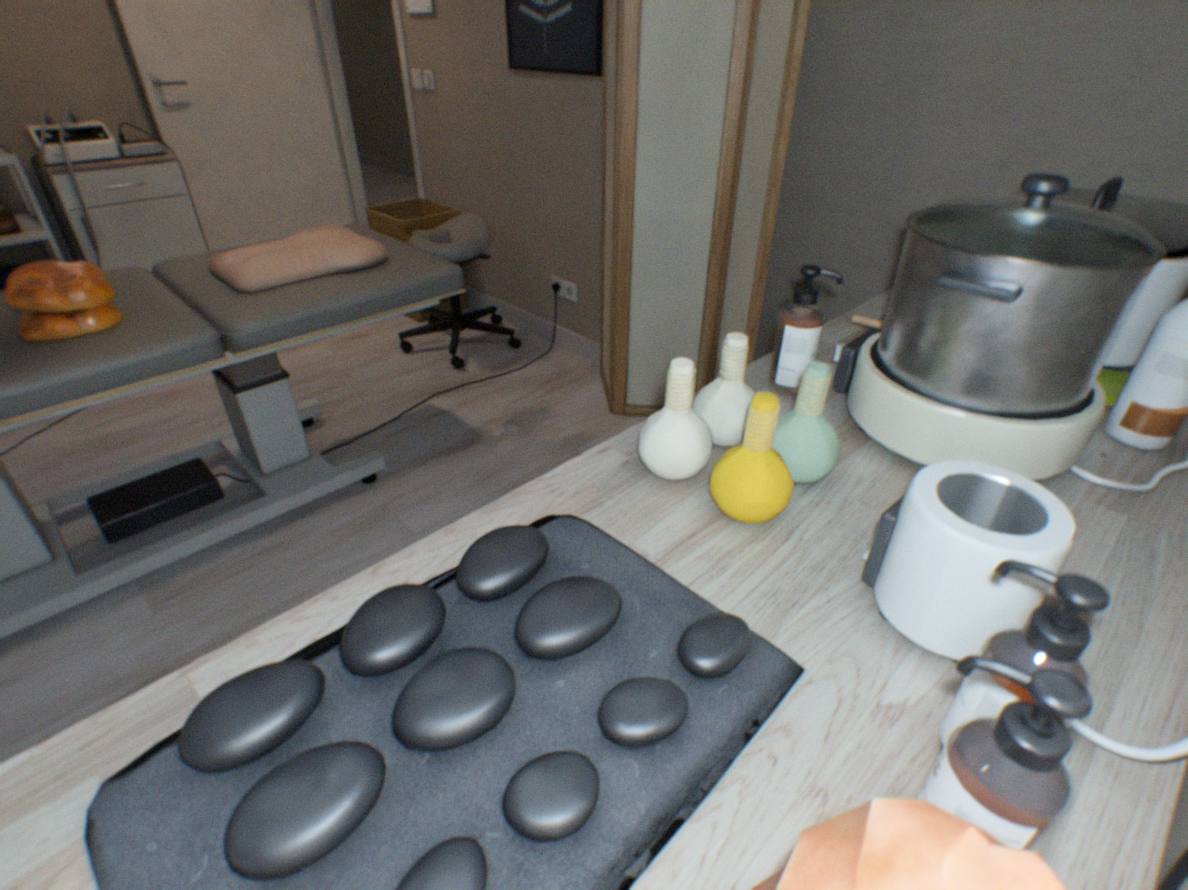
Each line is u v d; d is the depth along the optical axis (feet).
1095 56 4.457
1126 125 4.477
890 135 5.585
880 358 2.475
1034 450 2.153
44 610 5.306
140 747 1.447
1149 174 4.488
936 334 2.171
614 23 6.484
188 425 8.115
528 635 1.555
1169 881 1.068
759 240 5.959
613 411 8.393
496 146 9.467
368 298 5.926
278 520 6.593
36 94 10.070
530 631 1.559
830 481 2.306
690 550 1.999
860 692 1.580
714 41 6.032
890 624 1.759
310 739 1.421
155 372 4.937
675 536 2.053
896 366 2.361
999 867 0.672
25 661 5.130
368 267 6.422
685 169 6.681
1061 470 2.254
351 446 7.744
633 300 7.545
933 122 5.313
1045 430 2.111
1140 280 1.952
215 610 5.586
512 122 9.017
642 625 1.695
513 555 1.766
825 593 1.853
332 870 1.203
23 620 5.226
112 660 5.144
